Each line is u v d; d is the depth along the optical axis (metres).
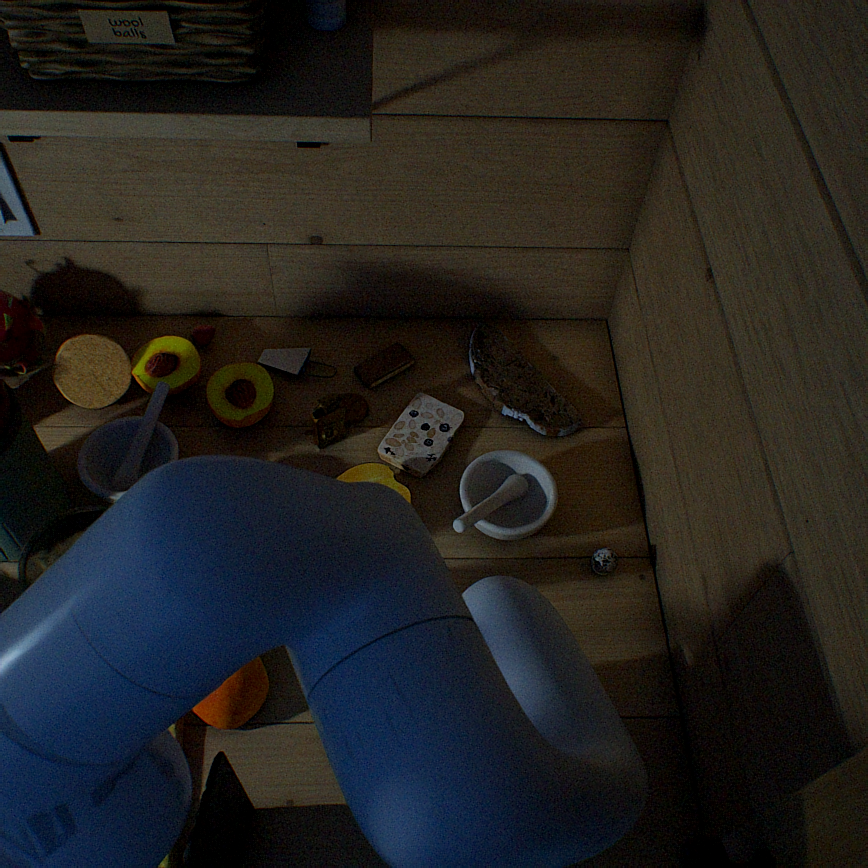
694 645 0.780
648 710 0.810
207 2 0.598
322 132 0.655
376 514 0.368
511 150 0.878
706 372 0.750
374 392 1.003
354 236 0.964
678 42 0.788
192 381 0.963
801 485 0.579
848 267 0.520
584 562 0.893
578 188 0.919
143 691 0.312
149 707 0.319
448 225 0.955
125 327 1.040
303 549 0.320
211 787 0.590
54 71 0.644
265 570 0.306
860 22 0.508
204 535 0.297
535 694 0.513
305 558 0.320
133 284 1.013
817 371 0.558
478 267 1.008
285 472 0.341
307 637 0.351
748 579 0.663
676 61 0.803
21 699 0.319
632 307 0.977
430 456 0.940
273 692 0.803
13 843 0.338
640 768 0.491
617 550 0.903
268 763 0.767
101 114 0.637
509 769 0.328
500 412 0.996
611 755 0.477
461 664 0.345
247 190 0.908
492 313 1.072
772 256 0.623
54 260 0.979
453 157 0.882
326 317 1.069
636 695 0.817
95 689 0.311
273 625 0.317
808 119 0.570
